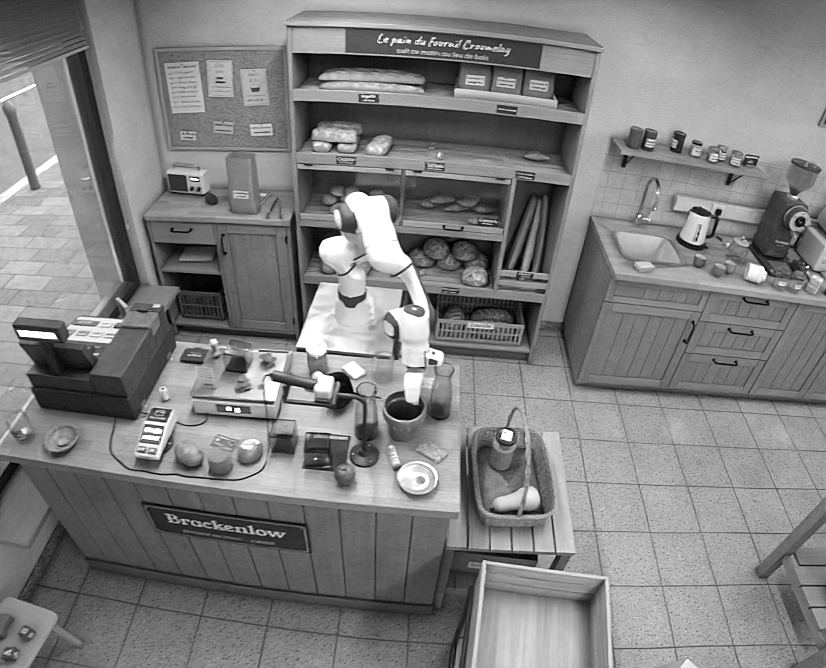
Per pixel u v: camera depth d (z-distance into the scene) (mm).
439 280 3256
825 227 2908
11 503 2007
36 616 1824
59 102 2454
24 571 2114
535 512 2000
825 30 2376
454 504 1651
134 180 2858
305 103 2760
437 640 2184
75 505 1929
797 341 2975
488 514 1882
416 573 2033
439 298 3631
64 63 2324
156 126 2989
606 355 3148
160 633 2101
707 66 2568
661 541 2577
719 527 2639
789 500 2772
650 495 2790
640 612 2292
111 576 2266
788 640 2174
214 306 3454
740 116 2719
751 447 3067
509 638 1629
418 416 1832
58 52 2068
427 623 2240
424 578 2057
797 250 3123
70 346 1654
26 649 1732
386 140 2782
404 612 2258
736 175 2950
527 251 3199
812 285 2747
